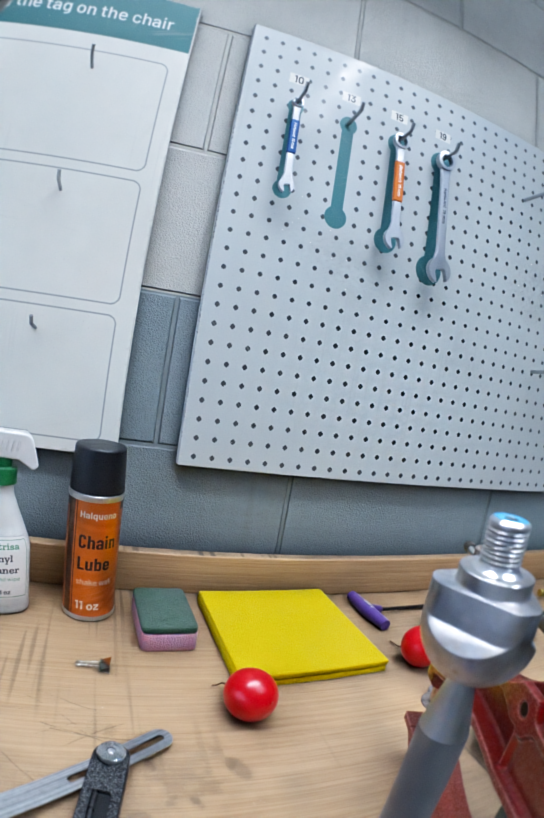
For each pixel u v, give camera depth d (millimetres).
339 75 621
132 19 528
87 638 482
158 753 337
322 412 676
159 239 597
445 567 764
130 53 536
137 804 279
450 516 789
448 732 116
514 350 770
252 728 389
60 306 558
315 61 608
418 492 761
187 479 647
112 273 572
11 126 508
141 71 544
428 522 776
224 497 665
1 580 476
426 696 349
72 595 512
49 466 591
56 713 355
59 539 605
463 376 742
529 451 810
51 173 532
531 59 738
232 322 624
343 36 629
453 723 116
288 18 601
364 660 504
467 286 725
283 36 589
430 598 121
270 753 359
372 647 534
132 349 605
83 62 521
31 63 501
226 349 626
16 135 512
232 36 583
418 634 518
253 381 642
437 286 708
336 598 692
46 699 370
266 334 639
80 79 523
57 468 594
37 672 403
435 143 679
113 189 558
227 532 673
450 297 717
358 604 651
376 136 649
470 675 106
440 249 671
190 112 584
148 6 531
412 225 683
